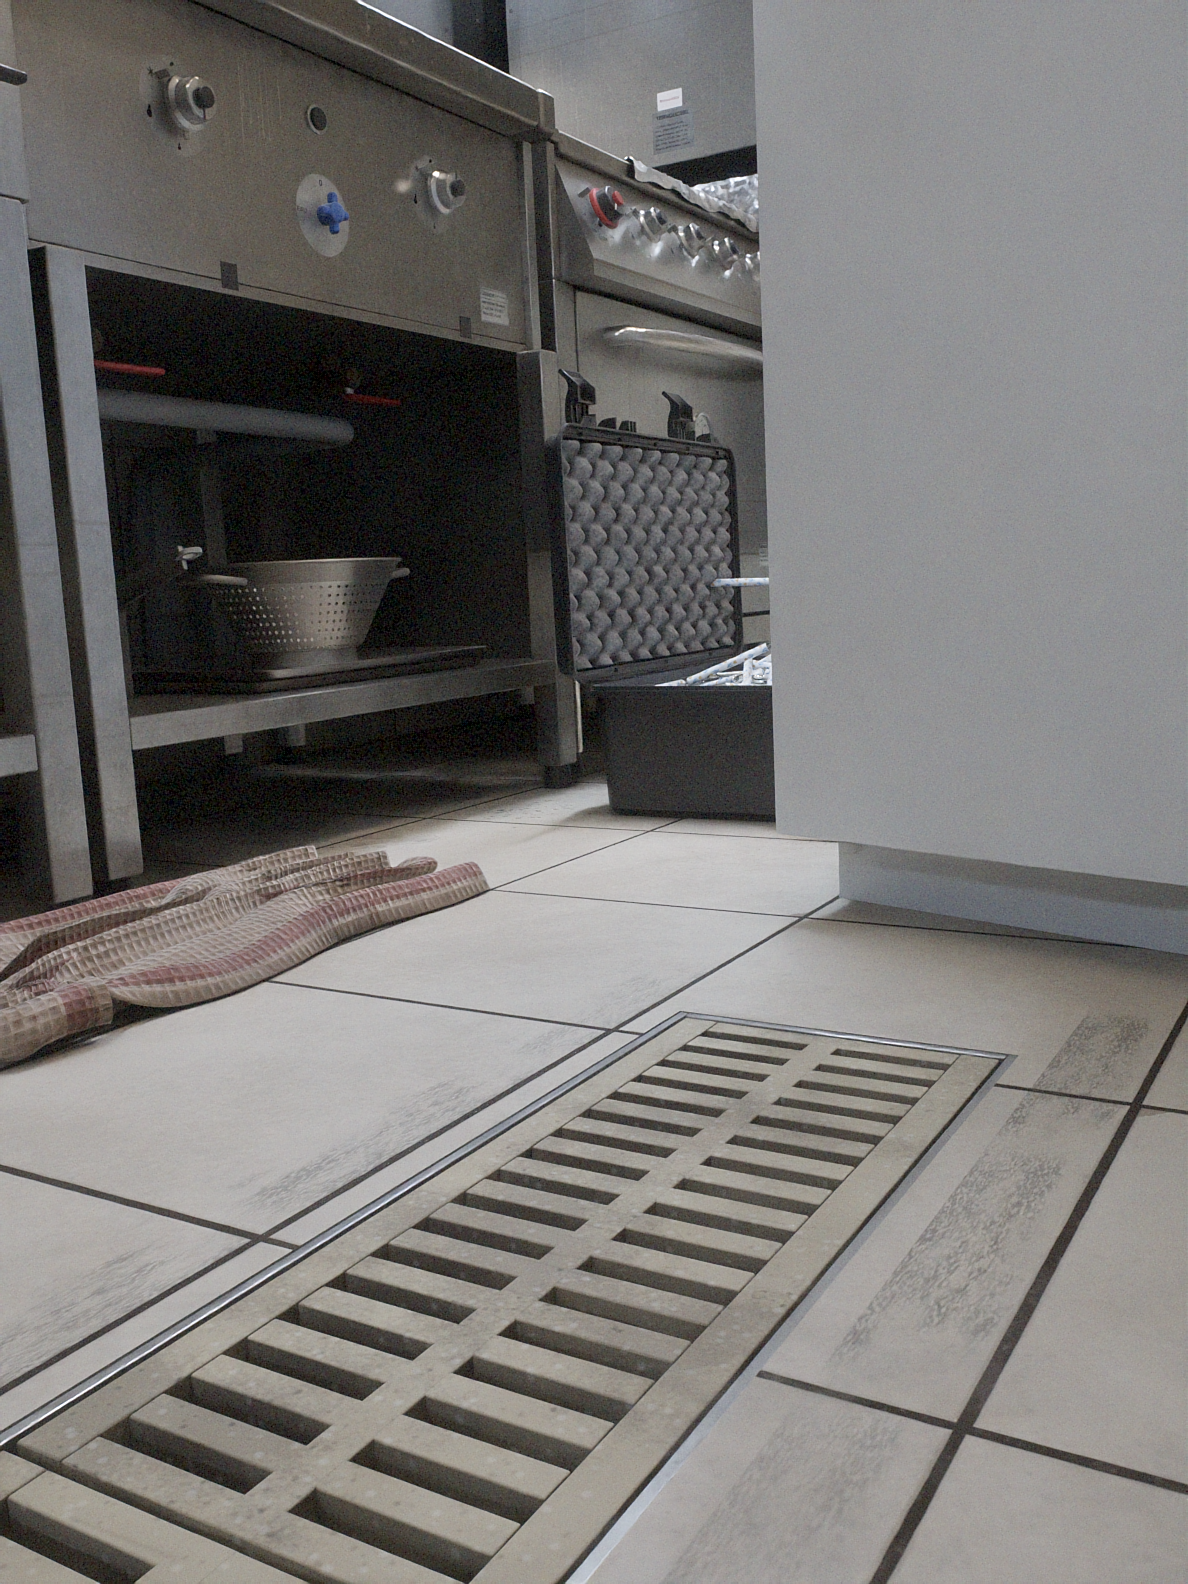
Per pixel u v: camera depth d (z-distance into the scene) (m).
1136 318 0.837
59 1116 0.750
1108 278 0.846
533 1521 0.410
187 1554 0.403
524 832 1.539
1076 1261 0.544
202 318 1.473
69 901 1.148
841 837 1.055
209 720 1.311
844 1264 0.552
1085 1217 0.580
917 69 0.920
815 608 1.043
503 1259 0.570
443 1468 0.439
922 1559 0.385
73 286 1.161
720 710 1.523
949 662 0.965
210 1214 0.622
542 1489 0.425
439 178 1.598
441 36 2.648
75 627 1.188
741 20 2.478
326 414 2.053
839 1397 0.462
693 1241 0.578
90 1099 0.774
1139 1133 0.662
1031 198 0.875
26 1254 0.592
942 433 0.944
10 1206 0.640
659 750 1.569
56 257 1.145
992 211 0.895
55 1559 0.424
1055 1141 0.657
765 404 1.051
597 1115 0.728
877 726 1.017
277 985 0.982
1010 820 0.947
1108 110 0.832
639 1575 0.384
